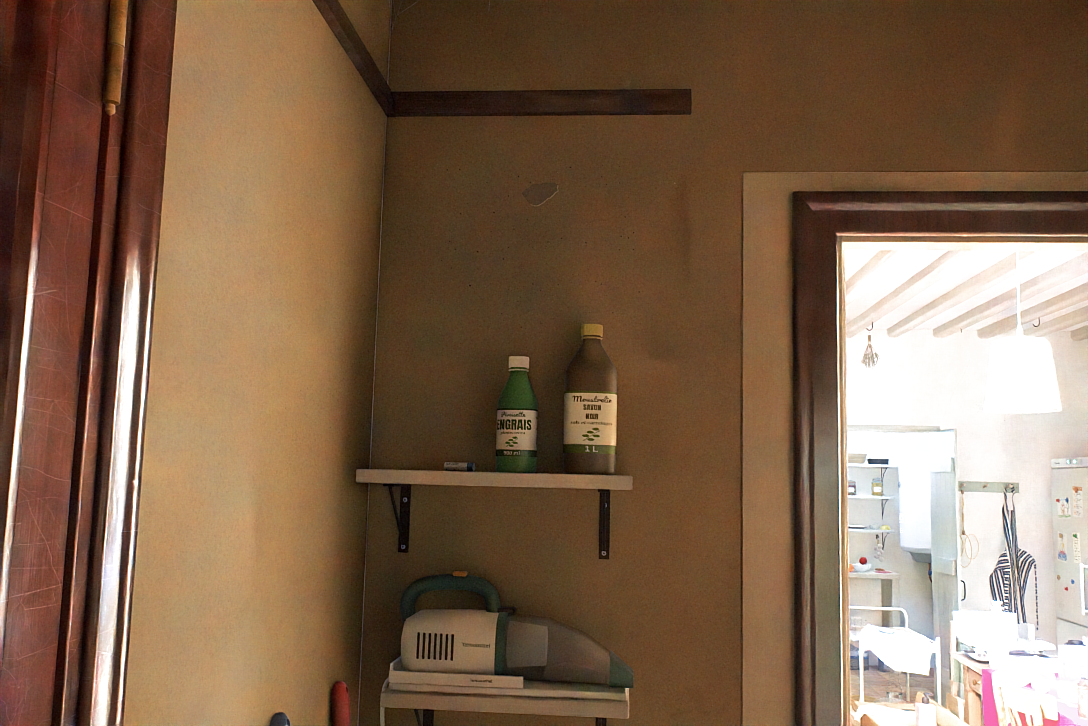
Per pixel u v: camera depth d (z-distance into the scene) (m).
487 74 1.777
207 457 1.041
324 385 1.441
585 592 1.650
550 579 1.657
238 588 1.131
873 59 1.719
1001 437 7.534
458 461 1.696
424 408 1.712
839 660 1.587
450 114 1.762
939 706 4.872
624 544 1.654
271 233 1.218
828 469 1.625
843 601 1.611
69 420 0.785
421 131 1.775
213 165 1.045
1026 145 1.677
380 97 1.692
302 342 1.340
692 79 1.743
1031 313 6.653
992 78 1.697
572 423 1.574
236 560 1.123
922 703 4.633
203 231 1.023
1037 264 5.432
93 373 0.809
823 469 1.626
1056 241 1.652
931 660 8.927
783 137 1.716
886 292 6.305
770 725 1.596
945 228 1.657
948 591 7.150
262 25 1.177
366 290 1.665
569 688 1.506
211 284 1.045
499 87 1.772
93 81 0.813
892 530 8.833
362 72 1.589
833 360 1.646
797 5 1.743
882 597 8.986
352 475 1.597
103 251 0.821
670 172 1.726
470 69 1.781
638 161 1.733
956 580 7.006
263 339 1.196
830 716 1.578
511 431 1.584
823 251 1.670
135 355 0.856
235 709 1.127
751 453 1.652
